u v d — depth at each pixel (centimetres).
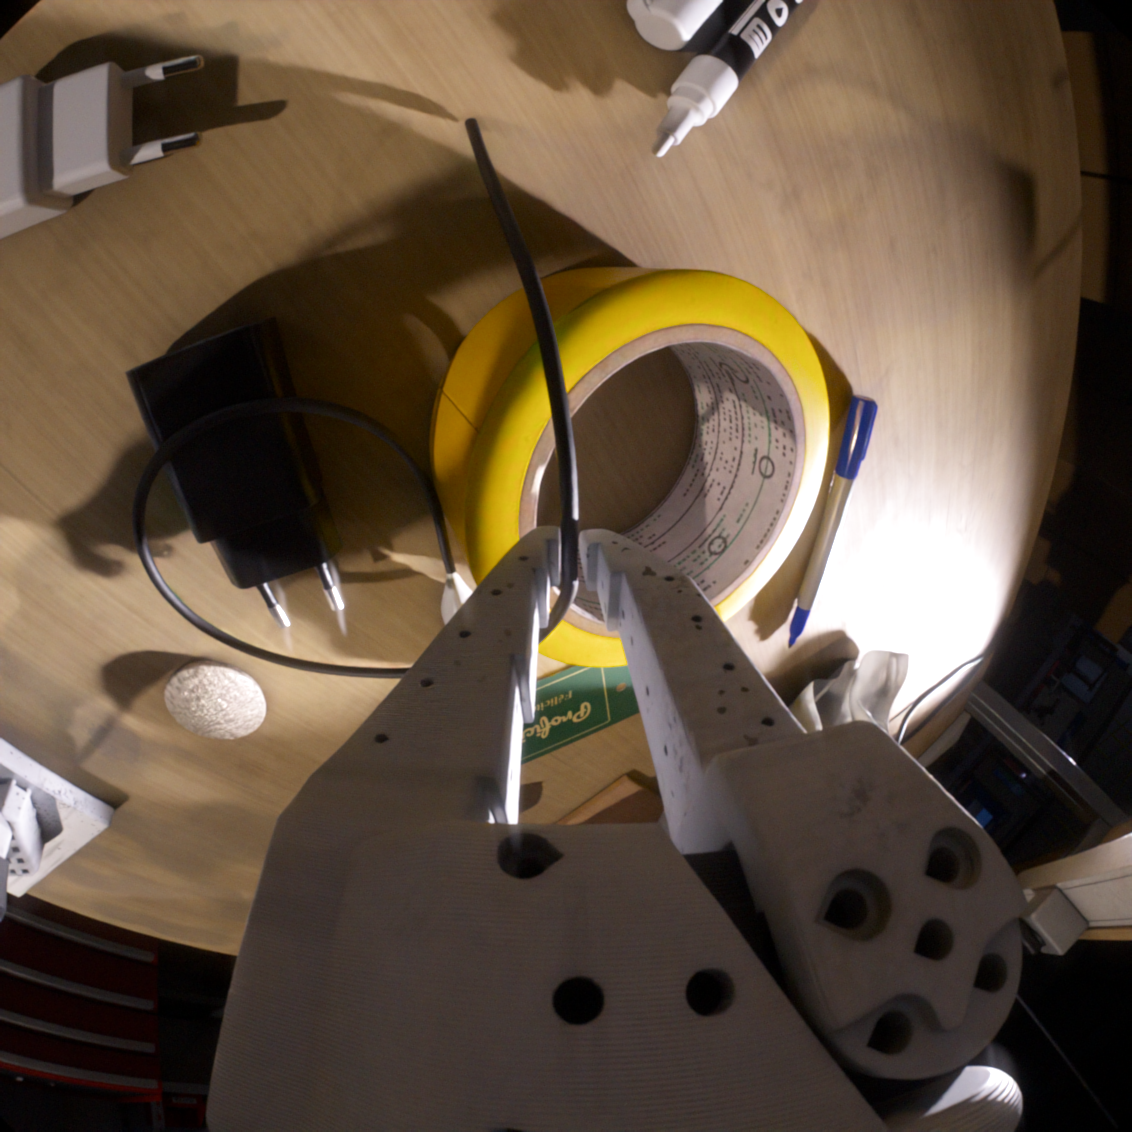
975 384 22.4
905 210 14.2
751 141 11.0
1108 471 116.1
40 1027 42.4
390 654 16.5
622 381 14.4
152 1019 72.3
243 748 16.0
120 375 8.5
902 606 33.0
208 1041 115.6
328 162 8.1
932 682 51.8
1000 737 71.1
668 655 6.3
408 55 7.1
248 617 13.5
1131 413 117.0
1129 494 106.8
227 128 6.6
